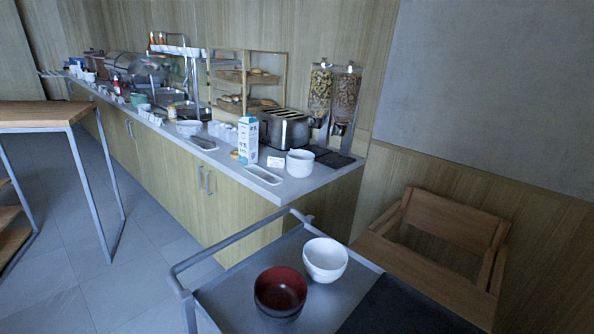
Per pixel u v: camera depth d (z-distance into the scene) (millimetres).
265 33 1782
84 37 4751
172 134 1582
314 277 612
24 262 1649
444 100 1154
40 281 1534
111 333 1299
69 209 2179
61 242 1831
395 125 1335
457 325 556
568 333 725
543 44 903
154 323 1362
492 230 1018
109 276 1605
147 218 2154
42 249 1759
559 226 1000
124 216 2069
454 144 1173
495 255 1042
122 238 1917
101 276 1600
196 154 1401
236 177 1179
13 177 1685
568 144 926
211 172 1383
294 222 1133
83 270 1630
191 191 1643
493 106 1042
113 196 2408
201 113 2053
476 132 1104
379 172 1467
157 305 1456
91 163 2986
